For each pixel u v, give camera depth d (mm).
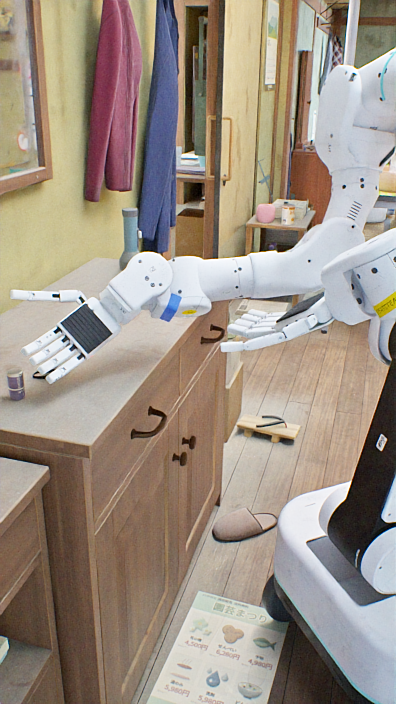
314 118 6870
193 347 1478
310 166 5424
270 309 3686
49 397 1056
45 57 1480
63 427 968
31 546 943
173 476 1451
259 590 1727
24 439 957
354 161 1122
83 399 1051
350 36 2853
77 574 1040
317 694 1437
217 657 1525
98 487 1014
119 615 1220
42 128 1467
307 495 1506
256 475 2223
